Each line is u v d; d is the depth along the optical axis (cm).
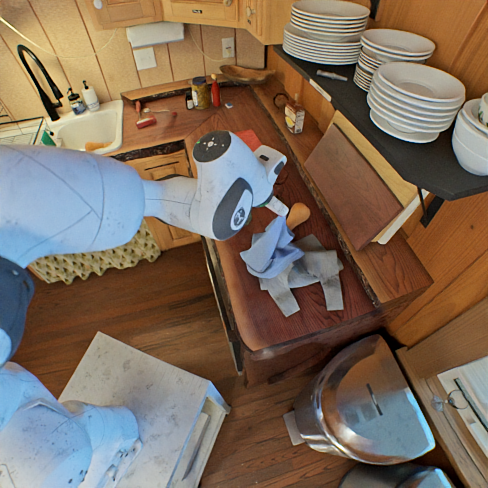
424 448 82.7
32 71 129.8
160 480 59.8
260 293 87.5
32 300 186.2
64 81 145.1
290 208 107.3
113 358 77.4
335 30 69.5
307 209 99.2
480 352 70.5
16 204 19.9
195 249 211.4
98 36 133.9
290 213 100.1
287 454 134.5
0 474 31.8
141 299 188.1
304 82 135.8
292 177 117.3
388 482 91.4
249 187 49.6
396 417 88.2
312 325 81.3
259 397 152.5
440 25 59.5
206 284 194.7
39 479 31.7
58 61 136.7
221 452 135.5
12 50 127.3
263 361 110.5
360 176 89.9
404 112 49.2
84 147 166.4
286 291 86.5
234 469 130.6
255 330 80.7
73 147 162.1
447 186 48.4
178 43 149.4
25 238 21.5
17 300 19.7
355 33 71.3
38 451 33.2
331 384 96.4
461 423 89.3
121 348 79.2
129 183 29.3
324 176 104.1
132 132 140.2
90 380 73.4
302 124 126.2
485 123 43.8
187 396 71.8
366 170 87.8
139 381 73.8
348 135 97.0
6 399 29.5
